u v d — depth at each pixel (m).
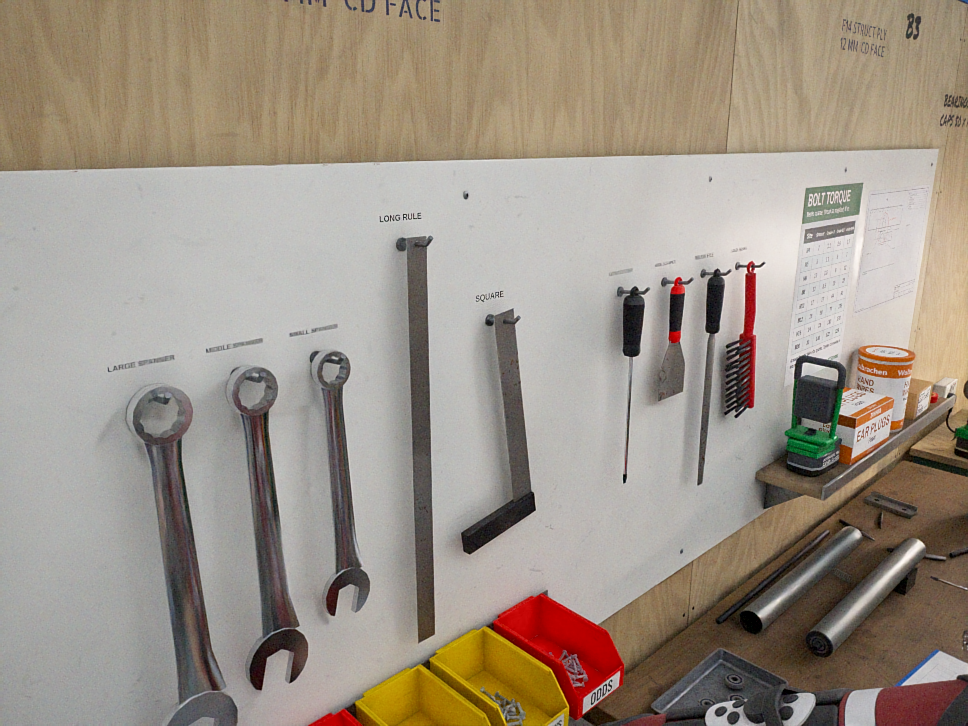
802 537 1.985
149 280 0.690
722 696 1.336
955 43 2.049
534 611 1.178
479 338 0.995
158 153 0.692
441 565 1.030
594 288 1.142
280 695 0.885
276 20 0.743
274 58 0.749
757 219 1.446
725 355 1.464
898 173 1.897
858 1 1.602
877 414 1.737
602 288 1.155
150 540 0.738
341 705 0.954
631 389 1.264
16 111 0.610
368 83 0.828
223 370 0.756
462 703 0.959
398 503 0.953
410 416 0.939
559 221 1.058
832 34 1.550
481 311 0.988
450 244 0.929
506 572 1.130
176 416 0.732
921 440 2.476
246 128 0.744
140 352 0.697
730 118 1.346
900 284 2.064
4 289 0.612
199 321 0.729
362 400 0.883
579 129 1.078
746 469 1.628
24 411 0.640
